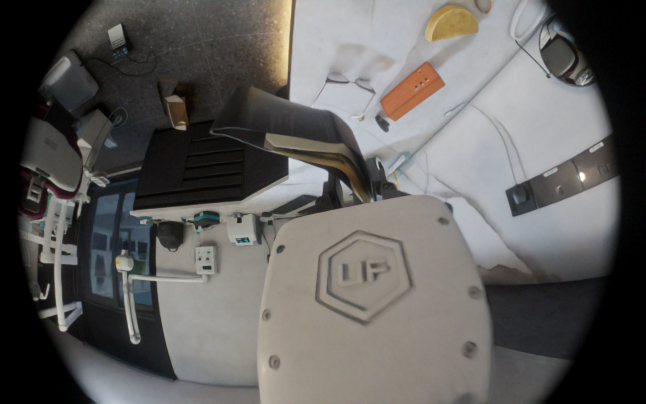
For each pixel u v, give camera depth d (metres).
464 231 0.509
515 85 0.228
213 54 0.818
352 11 0.199
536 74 0.152
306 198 1.144
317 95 0.405
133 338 0.785
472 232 0.472
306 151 0.121
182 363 0.997
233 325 1.287
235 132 0.100
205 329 1.210
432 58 0.285
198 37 0.657
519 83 0.214
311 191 1.095
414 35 0.235
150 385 0.623
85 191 0.553
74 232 0.991
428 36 0.218
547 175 0.198
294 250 0.083
